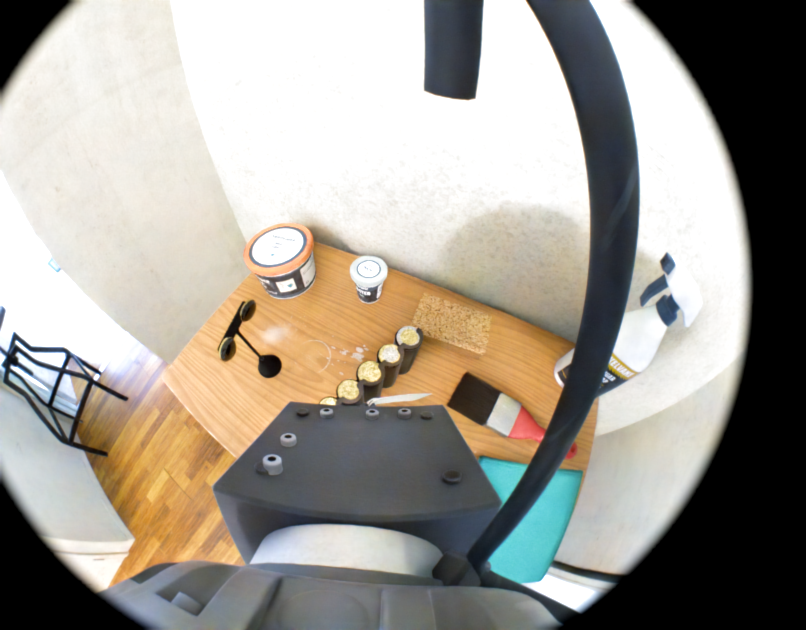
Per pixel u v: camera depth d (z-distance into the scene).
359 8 0.150
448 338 0.306
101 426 0.705
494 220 0.279
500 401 0.254
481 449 0.233
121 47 0.147
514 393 0.271
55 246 0.216
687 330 0.123
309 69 0.238
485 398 0.261
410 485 0.055
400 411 0.103
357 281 0.336
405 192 0.324
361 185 0.353
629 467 0.228
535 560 0.101
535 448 0.217
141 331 0.456
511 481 0.189
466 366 0.306
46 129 0.111
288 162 0.387
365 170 0.330
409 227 0.366
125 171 0.308
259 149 0.393
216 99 0.335
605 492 0.256
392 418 0.102
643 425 0.263
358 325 0.361
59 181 0.184
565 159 0.172
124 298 0.396
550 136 0.166
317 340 0.349
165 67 0.257
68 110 0.135
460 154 0.243
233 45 0.232
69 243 0.244
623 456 0.279
